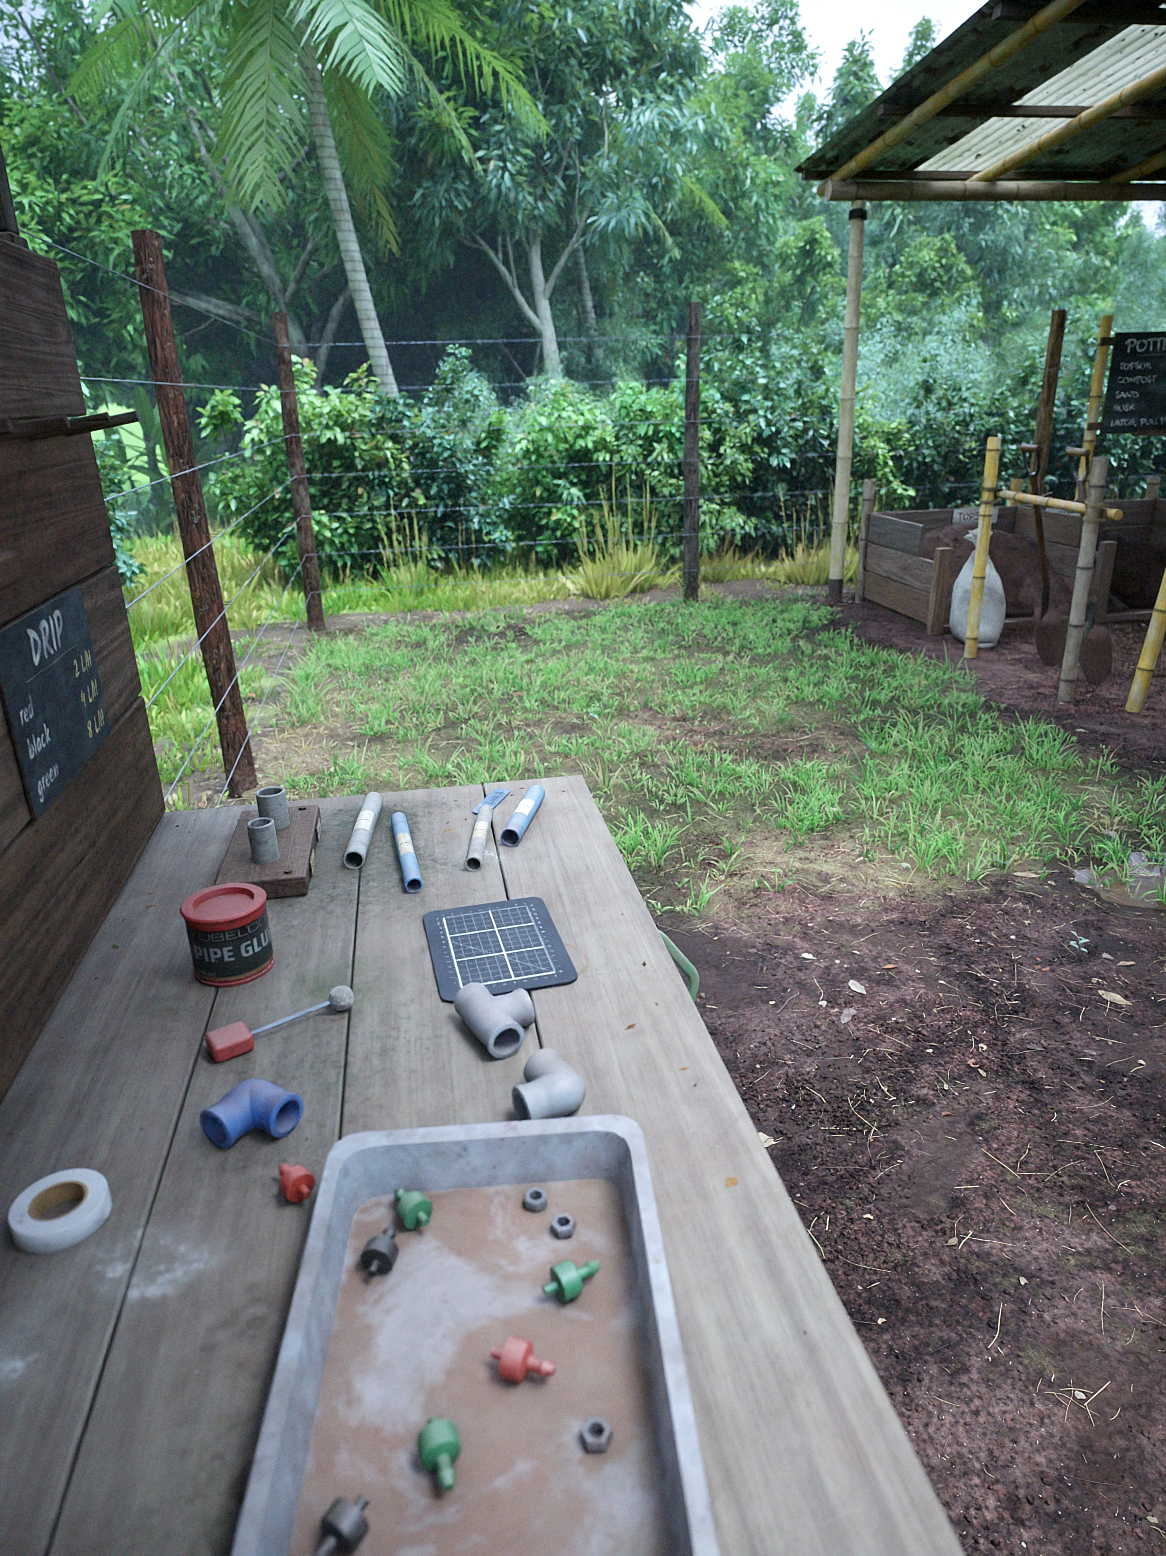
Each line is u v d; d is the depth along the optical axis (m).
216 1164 0.740
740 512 7.840
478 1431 0.541
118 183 23.970
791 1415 0.547
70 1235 0.669
